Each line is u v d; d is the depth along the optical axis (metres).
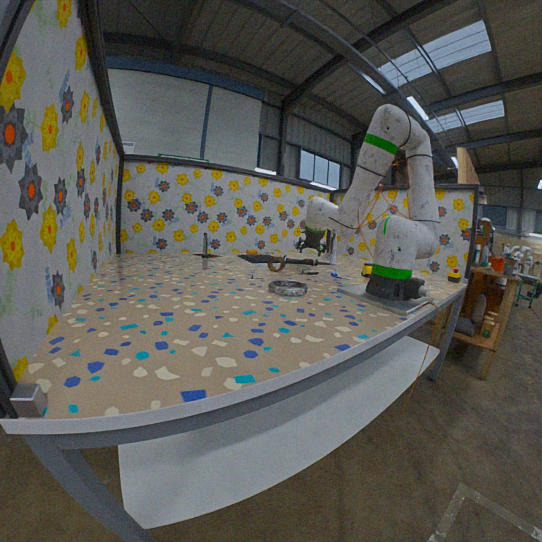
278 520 0.439
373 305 0.569
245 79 4.708
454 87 3.568
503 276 0.972
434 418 0.832
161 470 0.428
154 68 1.388
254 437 0.605
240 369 0.273
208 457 0.507
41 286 0.251
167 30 2.701
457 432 0.694
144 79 1.393
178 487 0.388
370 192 0.713
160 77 1.461
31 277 0.219
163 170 1.218
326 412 0.729
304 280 0.827
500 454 0.462
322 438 0.605
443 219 1.143
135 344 0.294
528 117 3.098
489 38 1.569
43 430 0.117
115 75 1.241
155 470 0.422
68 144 0.310
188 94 1.648
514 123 3.733
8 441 0.369
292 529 0.404
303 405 0.769
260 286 0.698
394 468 0.602
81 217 0.474
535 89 2.057
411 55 3.093
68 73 0.205
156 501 0.329
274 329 0.402
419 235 0.566
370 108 5.645
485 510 0.268
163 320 0.391
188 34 2.955
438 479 0.485
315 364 0.299
